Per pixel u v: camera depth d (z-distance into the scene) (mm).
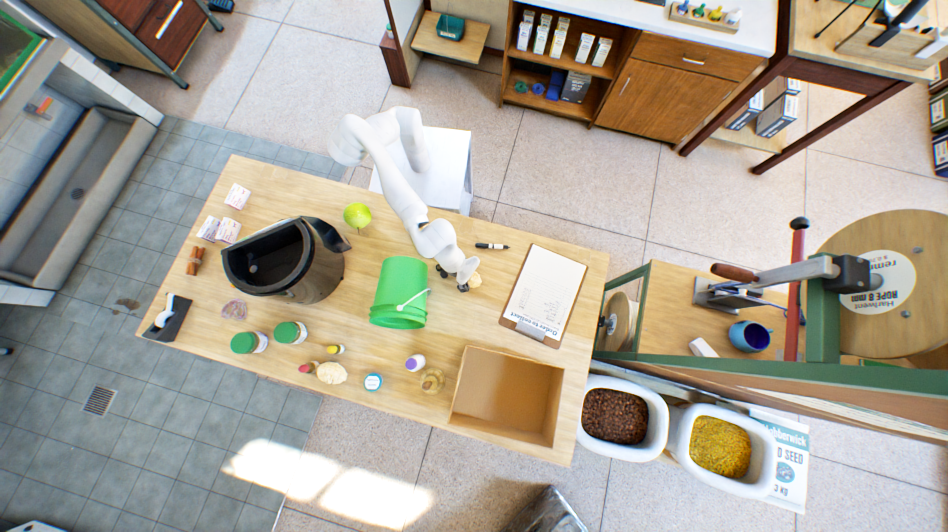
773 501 1408
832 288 532
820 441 1813
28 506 1688
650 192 2184
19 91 1613
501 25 2212
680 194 2182
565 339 1098
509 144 2263
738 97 1745
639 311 1180
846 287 514
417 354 1040
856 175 2234
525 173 2208
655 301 1154
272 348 1079
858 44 1367
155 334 1029
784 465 1415
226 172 1238
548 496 1655
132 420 1795
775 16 1542
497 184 2185
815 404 843
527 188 2180
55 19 1974
